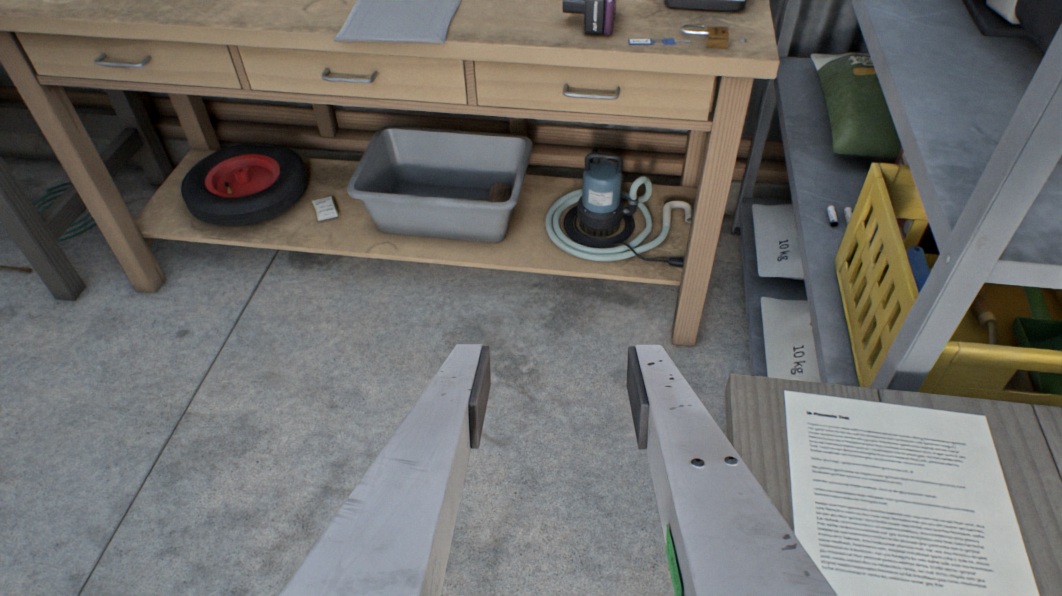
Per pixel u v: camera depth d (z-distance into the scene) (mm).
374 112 2256
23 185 2386
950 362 892
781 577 109
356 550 115
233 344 1907
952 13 1081
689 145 1989
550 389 1801
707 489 130
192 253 2153
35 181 2401
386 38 1322
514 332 1932
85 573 1484
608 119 1447
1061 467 733
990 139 853
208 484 1623
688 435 147
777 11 1889
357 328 1944
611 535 1536
